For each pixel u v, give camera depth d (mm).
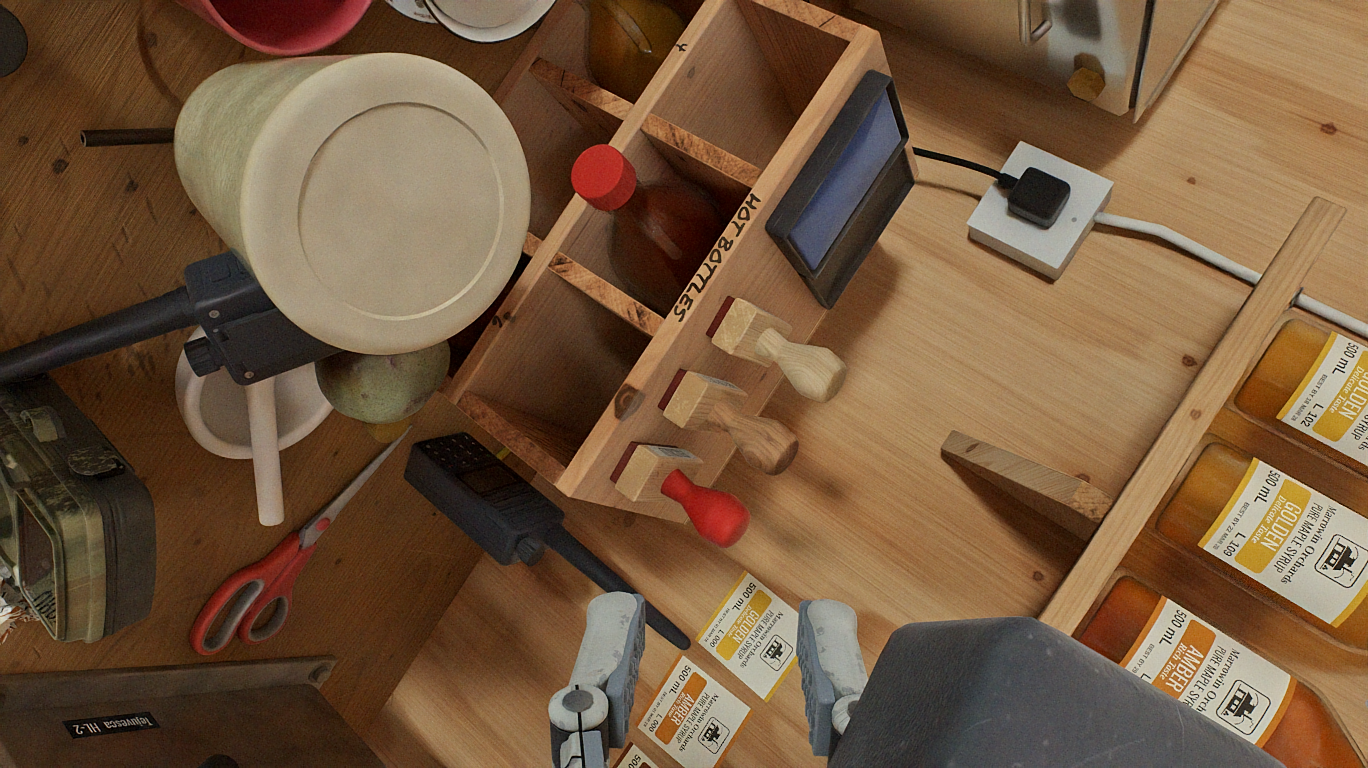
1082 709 55
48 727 520
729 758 740
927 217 787
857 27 491
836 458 766
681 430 555
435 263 324
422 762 838
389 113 293
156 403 496
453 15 442
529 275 529
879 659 75
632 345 654
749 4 527
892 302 780
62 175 397
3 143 372
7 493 374
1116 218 711
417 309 325
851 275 624
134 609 389
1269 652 625
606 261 573
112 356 461
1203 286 695
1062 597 508
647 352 490
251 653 670
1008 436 721
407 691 861
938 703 59
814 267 549
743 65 577
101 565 362
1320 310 654
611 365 645
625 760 770
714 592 777
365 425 634
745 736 740
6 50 342
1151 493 504
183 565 573
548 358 579
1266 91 711
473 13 447
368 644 788
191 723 600
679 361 505
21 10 352
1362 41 694
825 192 505
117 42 386
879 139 525
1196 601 648
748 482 789
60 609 361
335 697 790
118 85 396
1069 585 508
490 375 540
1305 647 618
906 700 64
